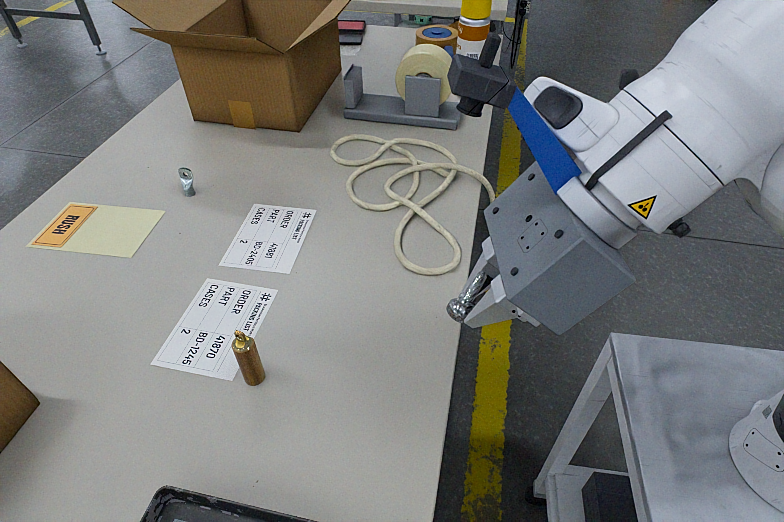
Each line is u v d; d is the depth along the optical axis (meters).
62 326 0.655
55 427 0.553
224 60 0.924
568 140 0.321
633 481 0.685
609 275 0.310
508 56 3.368
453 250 0.755
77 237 0.781
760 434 0.637
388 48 1.314
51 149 2.562
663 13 3.950
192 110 1.019
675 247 2.004
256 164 0.925
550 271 0.310
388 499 0.496
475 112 0.306
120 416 0.562
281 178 0.893
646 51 3.414
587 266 0.307
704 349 0.799
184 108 1.083
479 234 2.068
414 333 0.643
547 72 3.184
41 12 3.317
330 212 0.822
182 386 0.589
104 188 0.874
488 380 1.570
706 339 1.678
